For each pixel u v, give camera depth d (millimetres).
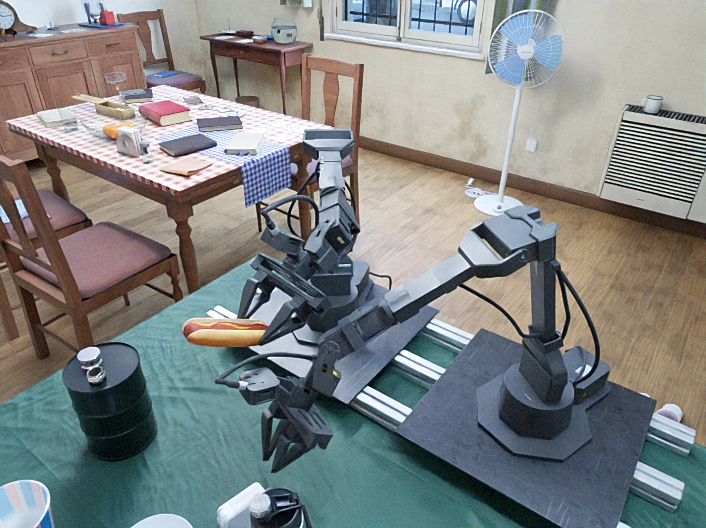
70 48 3701
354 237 900
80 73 3818
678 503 877
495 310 2538
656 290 2695
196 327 719
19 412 1064
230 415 1063
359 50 4055
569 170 3481
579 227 3267
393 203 3529
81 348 1929
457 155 3932
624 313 2528
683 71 2882
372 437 1020
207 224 3249
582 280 2766
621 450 945
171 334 1274
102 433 928
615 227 3272
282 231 747
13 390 2065
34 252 1825
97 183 3756
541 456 922
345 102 4345
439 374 1121
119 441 947
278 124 2502
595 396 1043
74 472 948
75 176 3858
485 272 745
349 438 1018
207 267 2834
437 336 1238
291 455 790
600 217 3386
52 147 2334
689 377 2166
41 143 2372
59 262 1737
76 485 926
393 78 3981
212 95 5304
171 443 1004
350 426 1043
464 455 932
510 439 952
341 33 4128
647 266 2890
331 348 761
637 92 3056
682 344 2340
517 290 2682
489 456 931
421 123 4000
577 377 983
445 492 922
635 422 1000
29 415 1058
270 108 4893
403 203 3531
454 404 1033
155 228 3199
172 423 1044
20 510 855
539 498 863
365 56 4046
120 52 3998
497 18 3260
